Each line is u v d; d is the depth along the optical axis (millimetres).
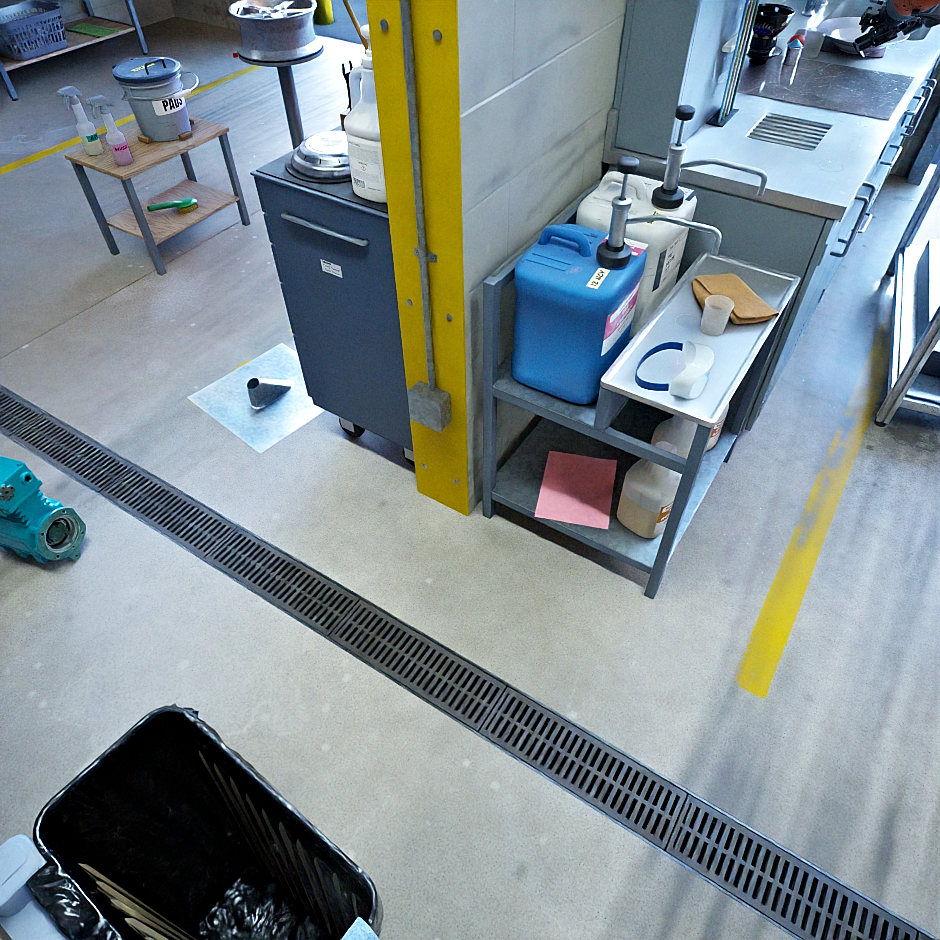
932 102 3523
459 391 1844
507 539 2161
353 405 2231
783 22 2282
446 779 1676
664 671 1858
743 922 1474
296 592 2040
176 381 2695
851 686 1825
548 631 1943
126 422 2540
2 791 1672
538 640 1924
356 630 1975
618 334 1673
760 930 1465
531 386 1778
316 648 1915
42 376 2723
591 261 1580
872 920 1496
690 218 1802
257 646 1922
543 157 1684
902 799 1636
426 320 1709
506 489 2120
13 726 1778
